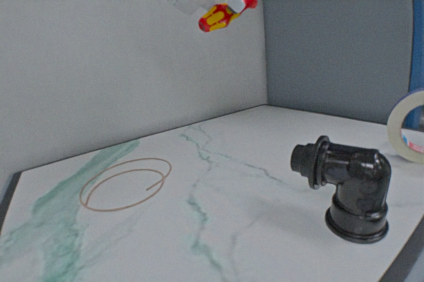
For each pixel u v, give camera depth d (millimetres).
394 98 489
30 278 190
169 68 612
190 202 295
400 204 240
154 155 460
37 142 479
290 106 756
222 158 412
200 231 243
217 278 186
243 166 374
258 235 229
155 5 552
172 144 510
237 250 213
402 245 187
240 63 737
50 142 494
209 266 199
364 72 530
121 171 405
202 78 674
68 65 481
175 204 295
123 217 278
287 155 395
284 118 608
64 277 194
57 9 440
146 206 297
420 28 403
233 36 699
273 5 693
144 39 559
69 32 465
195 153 447
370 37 494
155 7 554
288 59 709
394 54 462
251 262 198
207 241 229
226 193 306
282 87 762
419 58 423
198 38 638
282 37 703
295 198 279
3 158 445
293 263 192
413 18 410
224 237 231
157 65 592
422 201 236
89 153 511
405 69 452
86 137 537
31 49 433
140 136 611
